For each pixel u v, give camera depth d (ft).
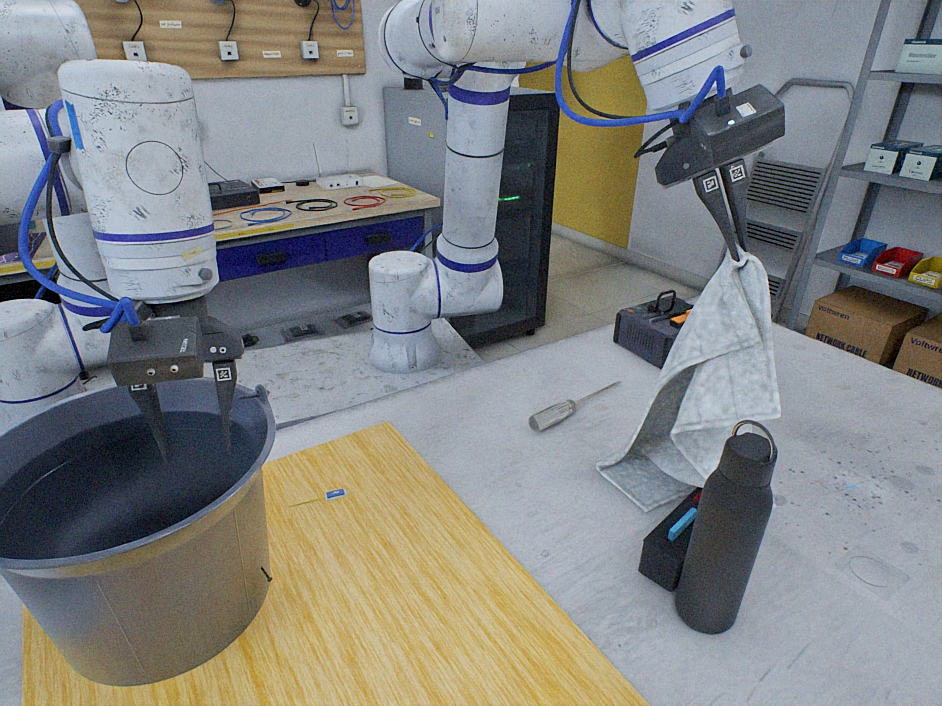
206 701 2.047
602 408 3.679
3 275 5.621
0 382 4.016
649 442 3.140
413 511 2.863
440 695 2.071
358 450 3.276
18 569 1.616
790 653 2.232
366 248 7.597
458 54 2.108
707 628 2.262
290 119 8.244
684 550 2.425
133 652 1.979
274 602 2.403
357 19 8.141
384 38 3.458
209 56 7.368
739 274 2.211
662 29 1.809
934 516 2.872
